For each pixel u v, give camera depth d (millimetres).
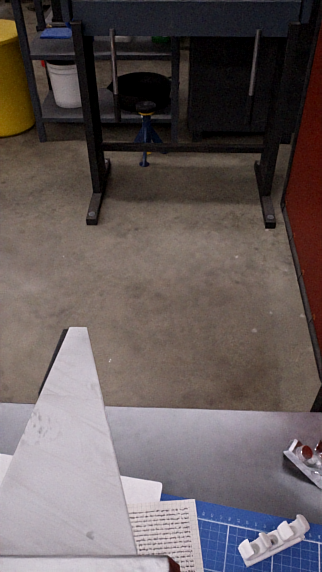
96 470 80
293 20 1870
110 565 58
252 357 1766
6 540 66
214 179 2615
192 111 2745
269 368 1730
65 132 3018
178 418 628
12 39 2616
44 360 1766
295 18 1865
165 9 1863
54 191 2549
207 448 598
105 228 2318
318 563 501
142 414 632
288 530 491
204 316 1911
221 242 2235
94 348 1803
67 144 2908
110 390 1672
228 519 534
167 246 2218
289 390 1664
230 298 1979
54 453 84
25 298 1991
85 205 2455
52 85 2844
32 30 4467
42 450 85
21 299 1988
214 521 533
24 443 87
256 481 567
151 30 1921
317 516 538
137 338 1835
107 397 1652
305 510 543
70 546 65
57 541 66
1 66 2671
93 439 88
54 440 87
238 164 2723
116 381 1698
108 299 1983
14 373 1726
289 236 1776
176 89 2657
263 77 2588
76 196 2514
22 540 66
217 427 618
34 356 1779
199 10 1860
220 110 2733
